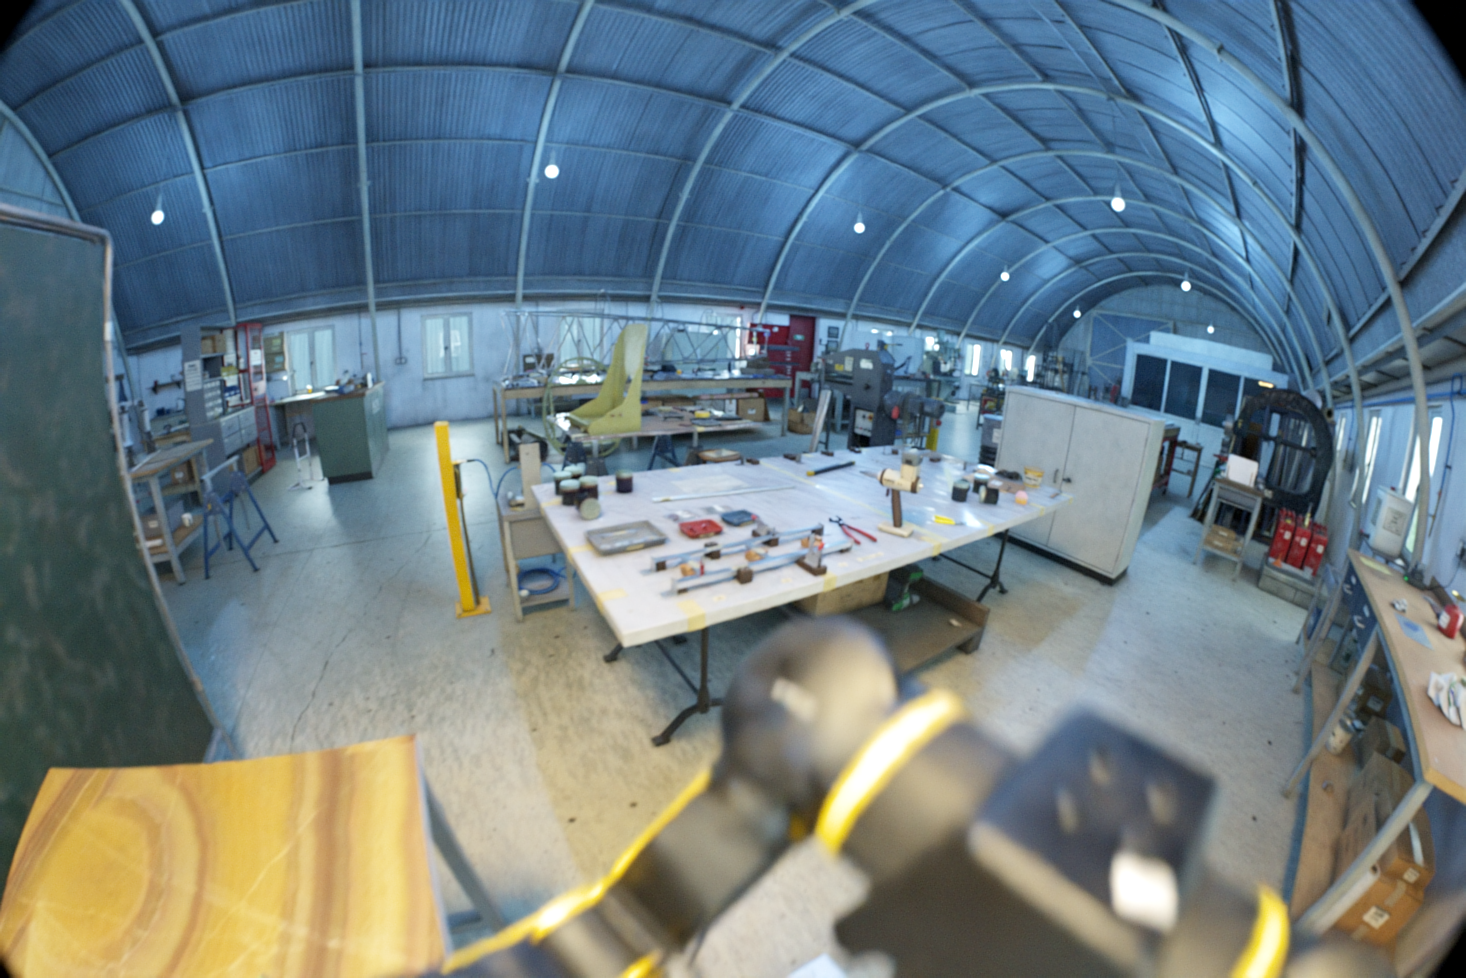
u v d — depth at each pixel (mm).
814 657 251
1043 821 125
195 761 837
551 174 4752
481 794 1354
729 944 961
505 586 2698
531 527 2272
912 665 1915
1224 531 3153
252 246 4476
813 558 1375
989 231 9504
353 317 6450
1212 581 2805
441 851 688
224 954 213
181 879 263
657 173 6632
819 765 211
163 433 3158
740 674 275
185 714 867
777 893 1113
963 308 12607
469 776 1417
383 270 5996
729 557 1464
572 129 5429
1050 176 7035
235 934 246
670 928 226
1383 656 649
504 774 1454
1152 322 12911
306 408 6440
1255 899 75
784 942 965
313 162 4082
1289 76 723
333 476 4349
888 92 5335
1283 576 2396
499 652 2111
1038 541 3306
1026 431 3283
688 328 9051
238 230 4155
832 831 193
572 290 7815
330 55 2836
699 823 231
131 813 293
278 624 2018
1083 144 5325
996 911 113
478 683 1888
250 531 3089
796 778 215
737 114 5810
